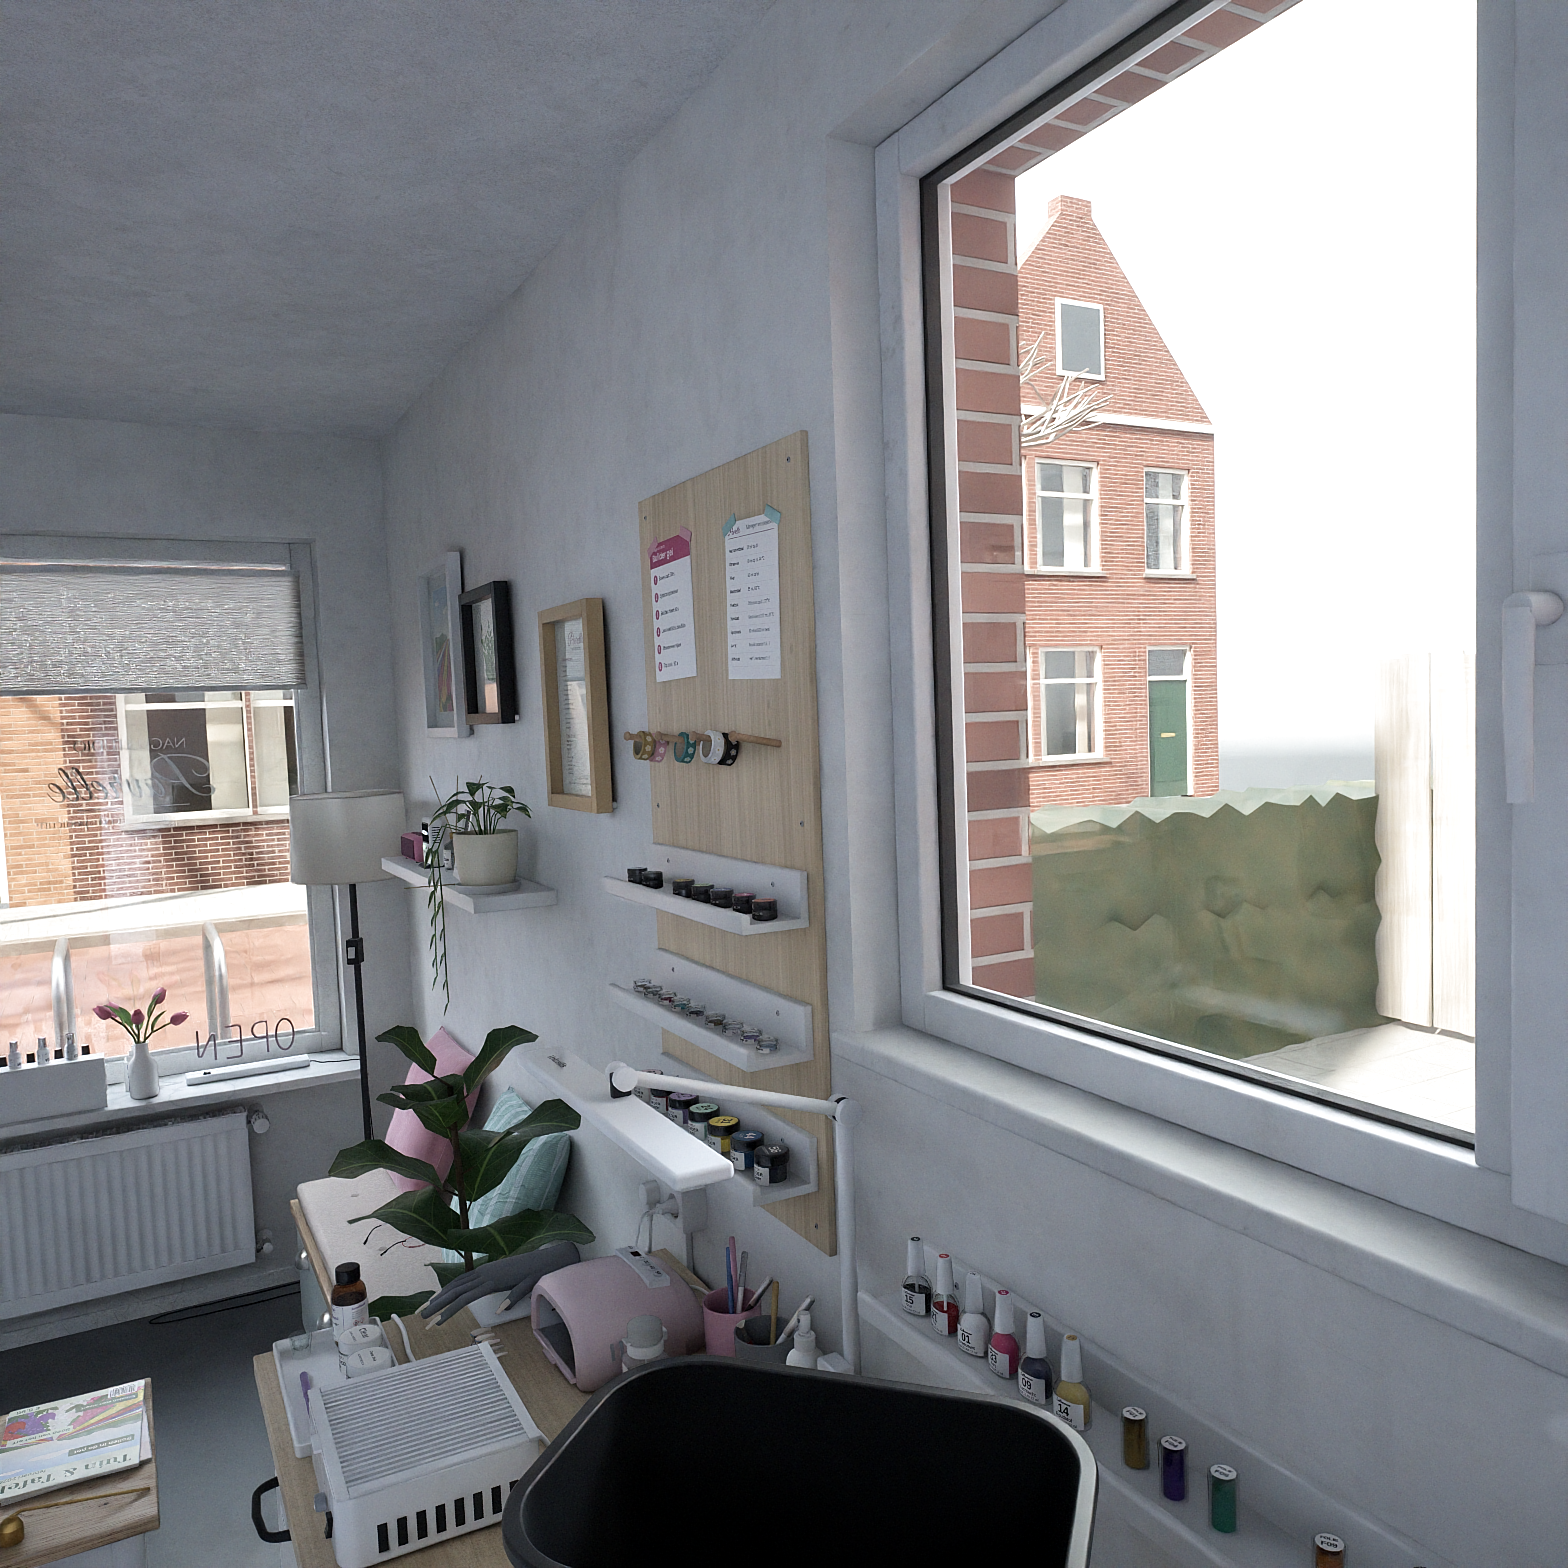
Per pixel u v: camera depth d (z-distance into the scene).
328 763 3.670
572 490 2.229
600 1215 2.357
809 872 1.529
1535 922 0.800
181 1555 2.452
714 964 1.795
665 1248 2.031
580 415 2.167
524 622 2.534
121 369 2.875
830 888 1.510
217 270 2.281
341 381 3.043
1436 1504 0.843
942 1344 1.238
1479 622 0.842
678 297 1.781
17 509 3.246
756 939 1.670
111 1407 2.140
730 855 1.724
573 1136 2.472
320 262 2.261
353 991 3.709
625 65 1.617
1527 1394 0.782
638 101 1.713
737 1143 1.604
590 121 1.765
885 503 1.466
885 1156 1.439
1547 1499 0.775
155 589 3.487
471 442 2.796
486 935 2.966
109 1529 1.830
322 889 3.749
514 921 2.745
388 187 1.956
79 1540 1.809
